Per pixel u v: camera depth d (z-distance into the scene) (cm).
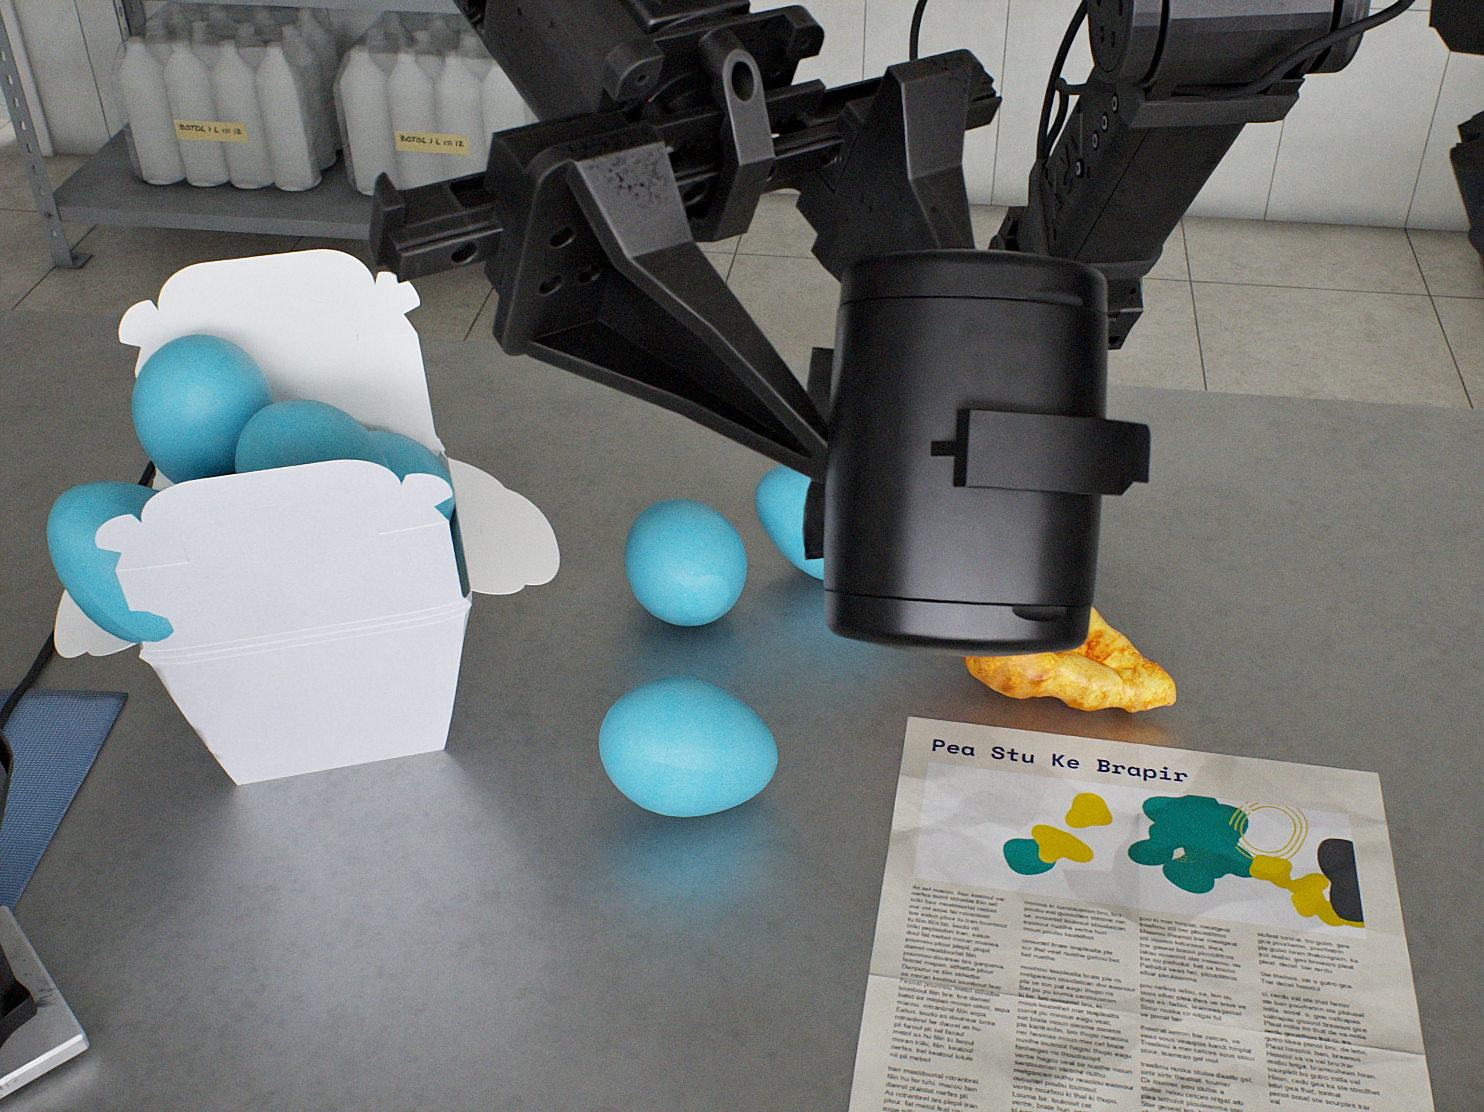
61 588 84.8
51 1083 61.5
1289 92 60.5
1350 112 289.2
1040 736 75.4
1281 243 296.4
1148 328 273.1
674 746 67.9
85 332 105.5
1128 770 73.6
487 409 97.8
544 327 37.7
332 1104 60.6
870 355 32.1
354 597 66.4
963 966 65.2
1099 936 66.3
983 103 42.2
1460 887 68.2
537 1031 63.1
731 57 36.7
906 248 38.7
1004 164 304.4
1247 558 85.8
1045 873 69.0
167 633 65.5
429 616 68.6
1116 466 31.3
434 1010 63.9
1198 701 77.3
